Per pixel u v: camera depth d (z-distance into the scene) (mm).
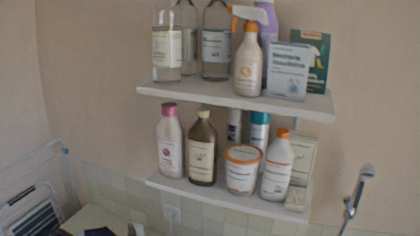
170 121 764
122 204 1286
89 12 974
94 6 956
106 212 1354
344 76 717
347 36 676
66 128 1269
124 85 1024
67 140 1300
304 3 691
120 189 1247
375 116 715
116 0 910
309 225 922
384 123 709
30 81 1172
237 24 787
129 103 1044
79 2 977
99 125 1156
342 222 871
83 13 988
